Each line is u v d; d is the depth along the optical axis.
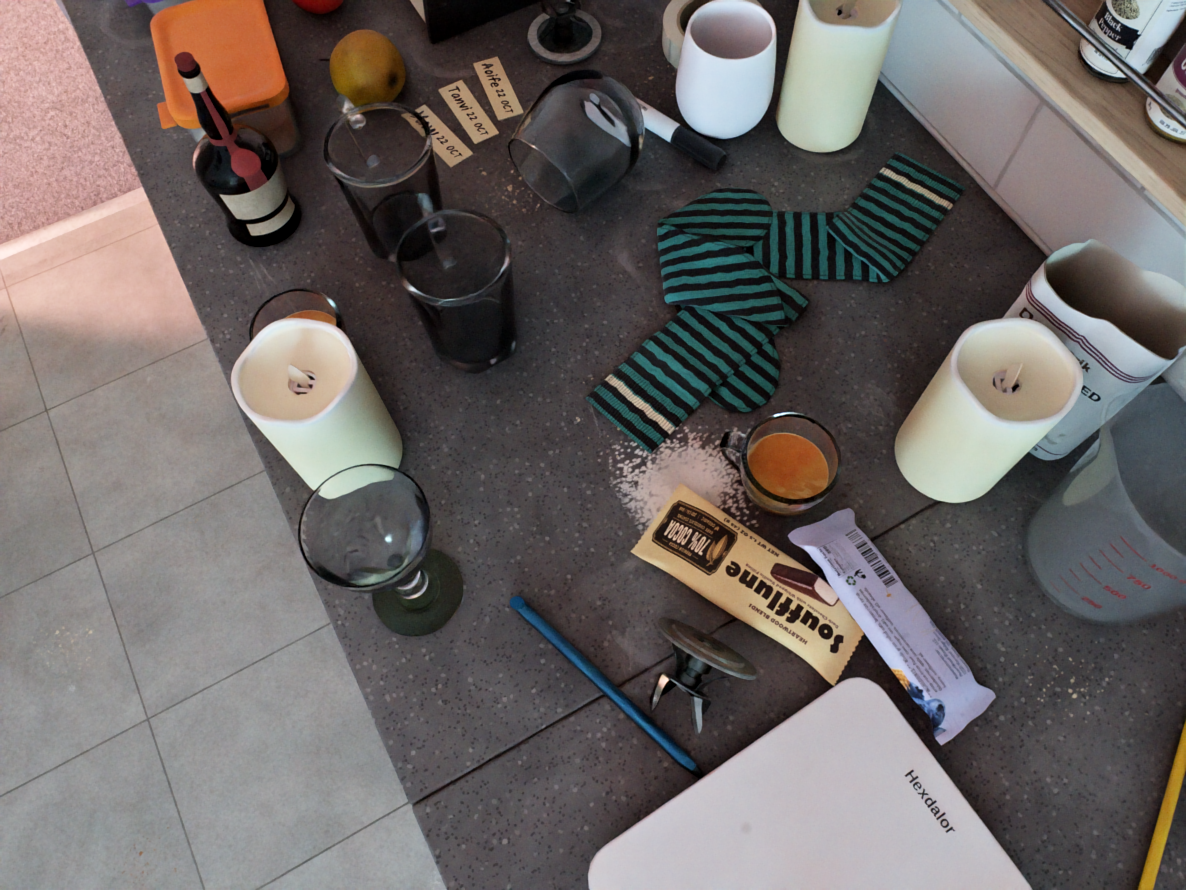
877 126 0.774
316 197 0.752
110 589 1.554
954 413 0.538
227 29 0.737
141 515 1.611
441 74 0.809
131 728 1.455
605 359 0.681
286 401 0.543
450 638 0.593
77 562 1.576
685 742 0.563
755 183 0.750
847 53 0.665
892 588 0.584
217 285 0.716
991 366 0.544
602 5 0.843
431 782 0.556
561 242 0.728
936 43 0.718
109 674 1.492
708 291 0.686
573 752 0.562
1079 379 0.520
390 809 1.396
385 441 0.606
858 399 0.663
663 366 0.670
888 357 0.677
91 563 1.574
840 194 0.744
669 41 0.789
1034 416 0.523
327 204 0.749
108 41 0.834
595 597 0.603
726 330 0.683
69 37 2.128
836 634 0.577
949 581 0.603
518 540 0.621
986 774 0.552
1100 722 0.564
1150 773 0.550
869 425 0.654
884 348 0.681
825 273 0.708
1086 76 0.543
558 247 0.726
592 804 0.549
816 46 0.670
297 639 1.511
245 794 1.409
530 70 0.809
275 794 1.408
